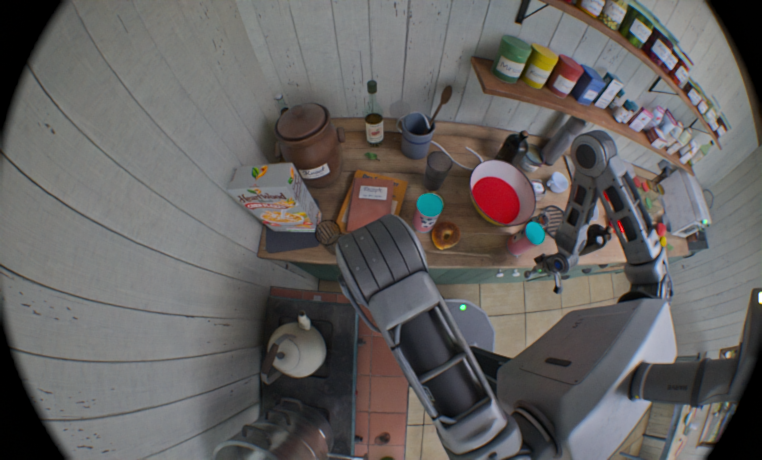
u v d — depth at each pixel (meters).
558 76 0.504
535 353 0.376
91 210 0.173
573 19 0.376
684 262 1.112
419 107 0.870
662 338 0.175
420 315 0.243
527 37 0.502
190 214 0.450
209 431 0.369
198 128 0.437
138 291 0.279
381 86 0.779
